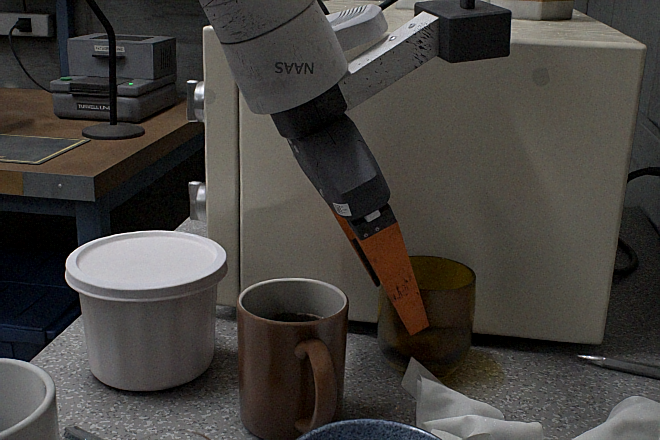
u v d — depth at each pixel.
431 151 0.661
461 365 0.676
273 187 0.694
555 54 0.621
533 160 0.649
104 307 0.592
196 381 0.638
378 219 0.535
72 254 0.629
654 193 1.072
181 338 0.609
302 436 0.385
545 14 0.809
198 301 0.611
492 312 0.696
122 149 1.492
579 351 0.707
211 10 0.503
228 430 0.574
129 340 0.597
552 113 0.635
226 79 0.673
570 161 0.645
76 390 0.620
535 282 0.681
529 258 0.675
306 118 0.538
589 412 0.612
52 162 1.388
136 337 0.595
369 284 0.707
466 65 0.635
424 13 0.568
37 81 2.092
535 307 0.688
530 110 0.638
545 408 0.615
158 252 0.650
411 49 0.552
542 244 0.670
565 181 0.650
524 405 0.618
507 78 0.633
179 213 2.139
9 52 2.081
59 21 1.985
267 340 0.533
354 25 0.557
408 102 0.652
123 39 1.787
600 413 0.611
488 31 0.542
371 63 0.549
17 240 2.249
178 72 2.020
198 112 0.726
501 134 0.647
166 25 1.989
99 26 2.018
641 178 1.154
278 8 0.495
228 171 0.698
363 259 0.667
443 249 0.686
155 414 0.591
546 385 0.649
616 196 0.647
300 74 0.512
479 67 0.634
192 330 0.613
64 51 2.007
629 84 0.619
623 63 0.615
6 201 1.405
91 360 0.627
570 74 0.624
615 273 0.863
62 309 1.690
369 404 0.613
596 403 0.624
